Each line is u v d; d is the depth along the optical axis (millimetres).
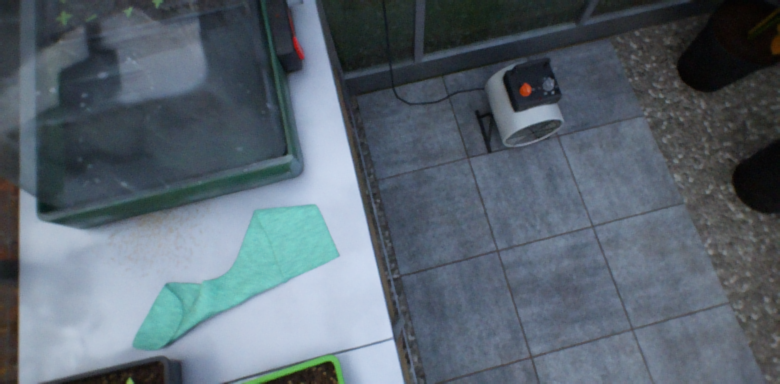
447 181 1506
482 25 1690
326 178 630
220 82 649
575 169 1515
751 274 1409
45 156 585
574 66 1630
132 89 647
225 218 615
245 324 574
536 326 1368
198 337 570
